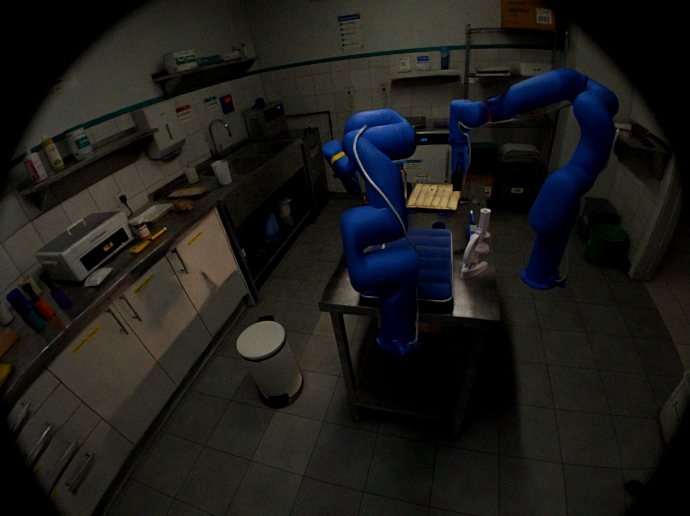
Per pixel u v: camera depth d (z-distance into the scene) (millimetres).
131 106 1879
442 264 1109
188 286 1841
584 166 741
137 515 1392
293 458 1564
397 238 732
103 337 1345
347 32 2741
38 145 1367
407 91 2957
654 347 1725
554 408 1568
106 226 1487
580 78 718
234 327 2371
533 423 1528
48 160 1366
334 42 2830
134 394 1524
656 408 1439
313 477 1481
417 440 1557
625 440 1362
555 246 922
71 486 1139
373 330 1898
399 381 1548
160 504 1433
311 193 3379
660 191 1820
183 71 1974
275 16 2780
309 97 3241
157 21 1899
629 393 1543
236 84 2856
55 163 1384
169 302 1712
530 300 2192
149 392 1616
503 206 3294
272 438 1661
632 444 1337
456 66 2693
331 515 1340
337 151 1067
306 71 3070
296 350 2118
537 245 965
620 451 1329
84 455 1255
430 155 2762
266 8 2744
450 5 2377
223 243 2107
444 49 2536
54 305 1284
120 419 1446
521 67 2352
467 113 939
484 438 1514
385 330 878
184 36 2172
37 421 1052
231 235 2162
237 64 2809
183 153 2380
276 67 3110
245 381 1973
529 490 1295
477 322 972
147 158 2073
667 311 1913
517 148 2758
